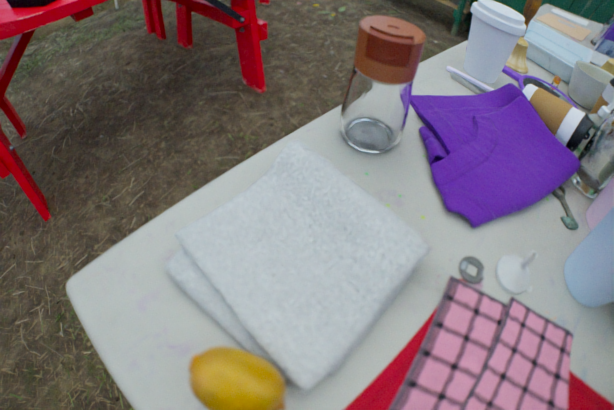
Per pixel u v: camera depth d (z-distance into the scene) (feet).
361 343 0.701
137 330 0.680
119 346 0.648
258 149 4.518
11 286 2.954
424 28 7.809
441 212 0.938
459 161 0.998
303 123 4.902
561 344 0.658
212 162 4.333
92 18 8.172
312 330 0.645
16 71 6.137
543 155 1.050
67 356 2.596
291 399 0.616
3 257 3.170
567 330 0.674
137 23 7.447
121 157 4.332
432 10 9.036
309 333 0.641
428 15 8.617
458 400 0.601
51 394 2.331
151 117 4.887
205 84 5.473
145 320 0.698
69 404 2.305
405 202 0.954
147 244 0.824
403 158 1.067
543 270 0.820
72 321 2.844
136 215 3.752
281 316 0.660
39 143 4.498
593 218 0.903
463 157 1.003
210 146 4.517
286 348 0.618
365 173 1.016
